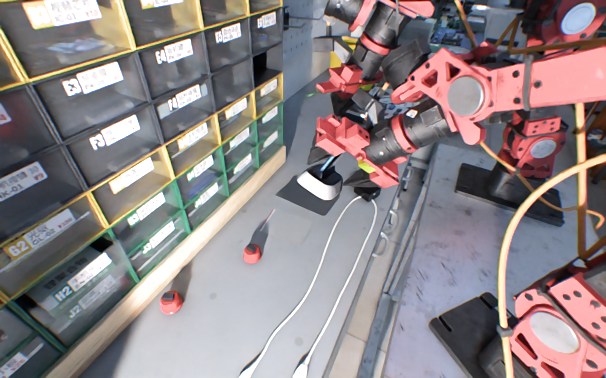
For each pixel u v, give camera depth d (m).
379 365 1.201
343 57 0.555
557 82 0.246
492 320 0.450
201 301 0.491
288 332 0.456
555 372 0.329
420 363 0.411
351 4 0.464
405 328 0.447
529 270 0.533
